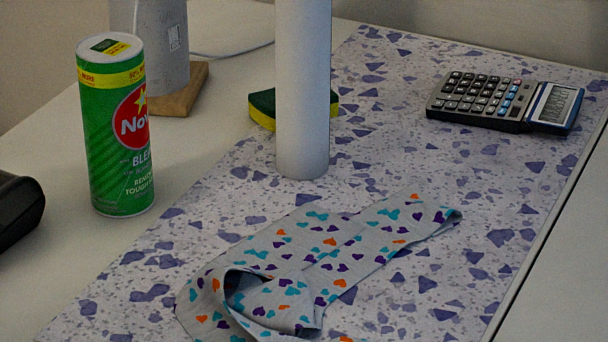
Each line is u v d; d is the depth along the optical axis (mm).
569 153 1322
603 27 1507
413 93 1440
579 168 1297
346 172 1285
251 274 1096
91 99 1143
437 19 1608
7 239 1152
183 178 1276
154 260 1145
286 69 1206
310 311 1053
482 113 1364
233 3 1672
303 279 1095
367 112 1399
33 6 1919
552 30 1541
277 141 1265
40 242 1173
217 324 1056
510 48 1580
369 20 1656
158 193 1251
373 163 1301
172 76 1393
